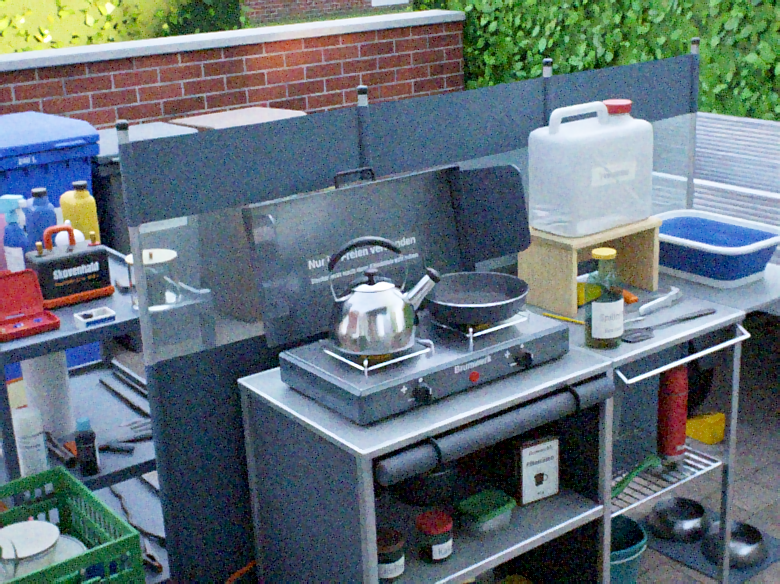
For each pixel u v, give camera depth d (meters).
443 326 2.410
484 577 2.815
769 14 5.169
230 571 2.598
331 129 2.494
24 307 2.653
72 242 2.800
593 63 6.089
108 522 2.343
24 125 4.340
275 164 2.416
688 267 2.903
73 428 2.913
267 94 6.103
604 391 2.377
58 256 2.715
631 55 5.912
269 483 2.421
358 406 2.125
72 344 2.504
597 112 2.728
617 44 5.940
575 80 2.918
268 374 2.432
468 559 2.338
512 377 2.355
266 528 2.484
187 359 2.406
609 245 2.933
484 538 2.415
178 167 2.289
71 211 3.069
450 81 6.847
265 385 2.374
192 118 5.146
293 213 2.401
